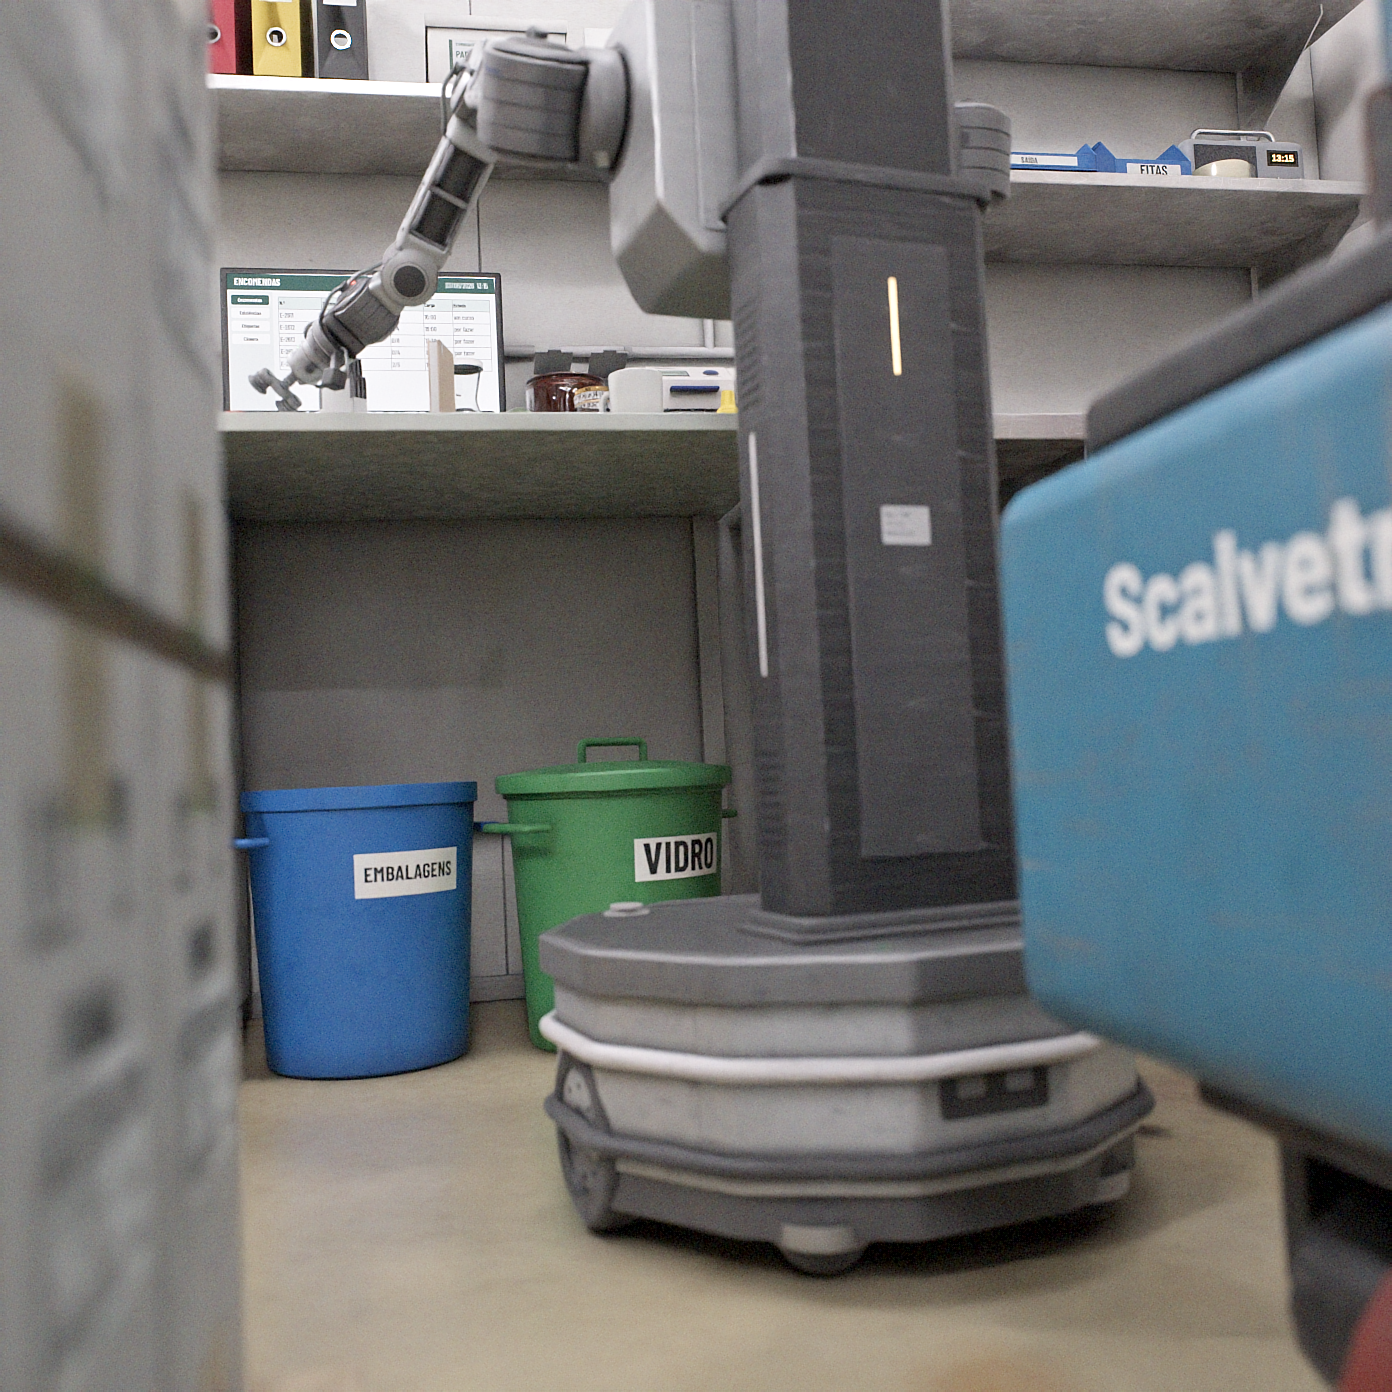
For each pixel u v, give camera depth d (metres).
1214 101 2.832
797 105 1.171
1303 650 0.515
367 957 1.846
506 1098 1.698
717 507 2.437
